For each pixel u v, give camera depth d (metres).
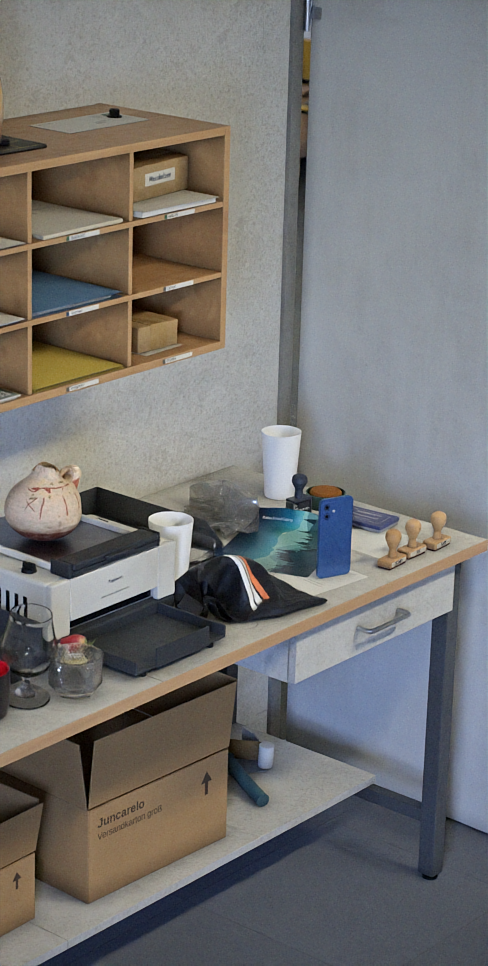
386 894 4.929
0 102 3.984
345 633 4.480
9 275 4.090
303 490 5.018
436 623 4.805
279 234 5.133
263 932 4.764
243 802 4.926
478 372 4.912
